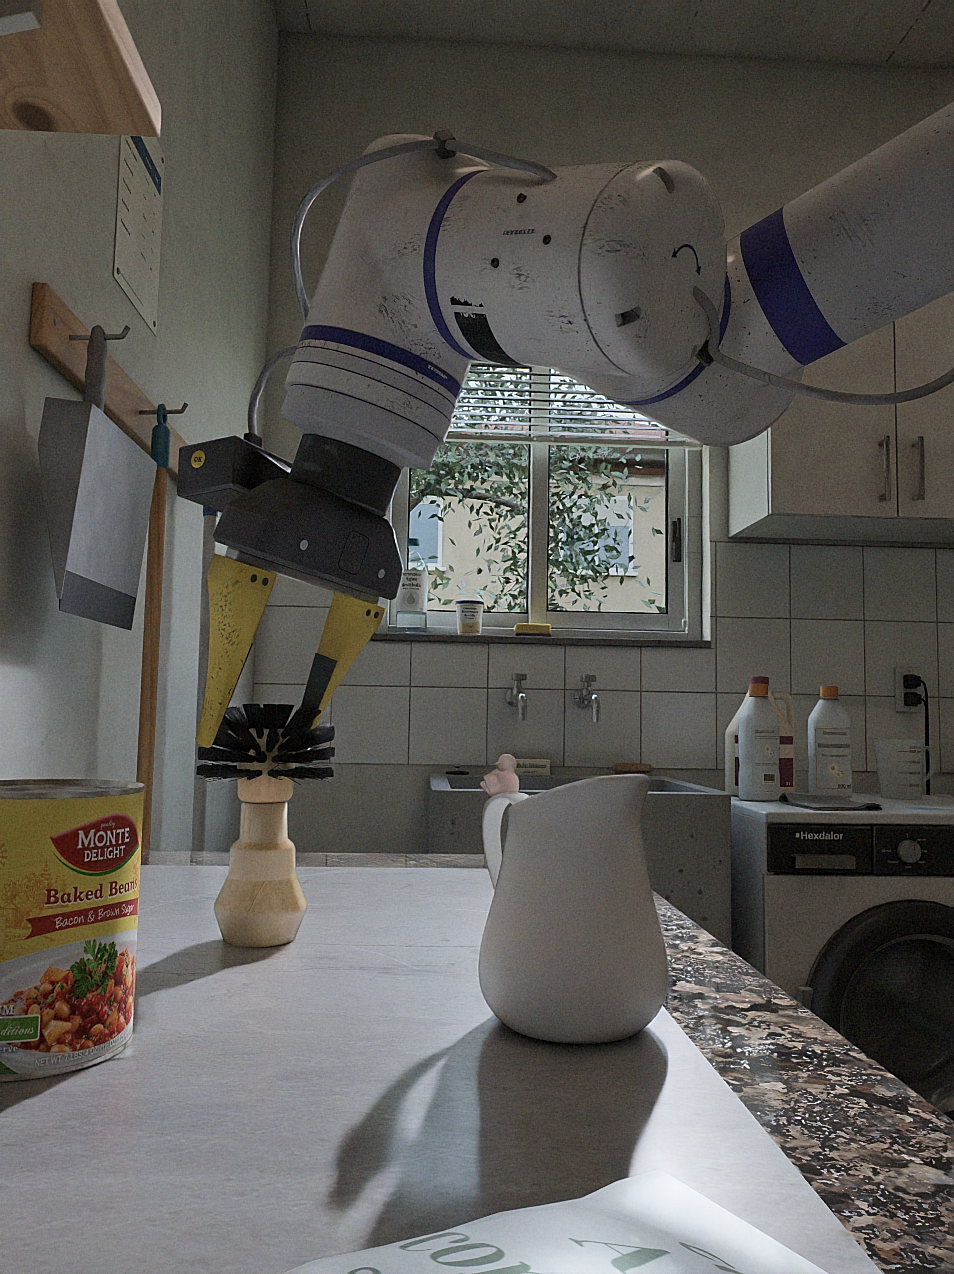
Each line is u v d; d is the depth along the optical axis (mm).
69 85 564
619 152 2675
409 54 2665
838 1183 283
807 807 2007
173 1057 371
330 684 610
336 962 515
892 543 2623
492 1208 262
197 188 1772
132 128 605
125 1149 293
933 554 2623
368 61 2657
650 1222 204
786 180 2696
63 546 973
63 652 1164
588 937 388
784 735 2279
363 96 2647
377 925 606
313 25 2625
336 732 2491
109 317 1303
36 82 562
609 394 550
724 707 2554
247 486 582
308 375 536
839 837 1933
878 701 2579
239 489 579
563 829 400
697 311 478
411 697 2509
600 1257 165
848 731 2309
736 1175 284
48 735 1124
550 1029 387
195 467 586
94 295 1243
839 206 503
